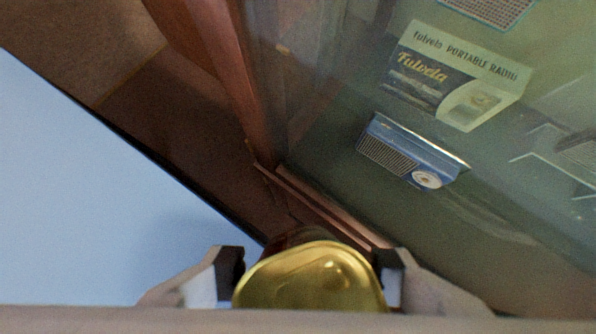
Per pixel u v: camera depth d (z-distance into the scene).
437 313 0.079
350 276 0.095
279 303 0.096
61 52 1.374
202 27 0.175
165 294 0.084
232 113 1.240
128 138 0.844
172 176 0.295
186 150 1.184
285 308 0.095
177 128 1.219
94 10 1.462
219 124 1.223
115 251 0.265
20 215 0.279
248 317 0.065
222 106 1.250
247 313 0.067
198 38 1.034
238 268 0.108
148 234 0.270
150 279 0.256
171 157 1.174
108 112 1.252
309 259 0.098
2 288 0.256
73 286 0.256
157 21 1.175
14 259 0.265
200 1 0.150
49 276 0.259
